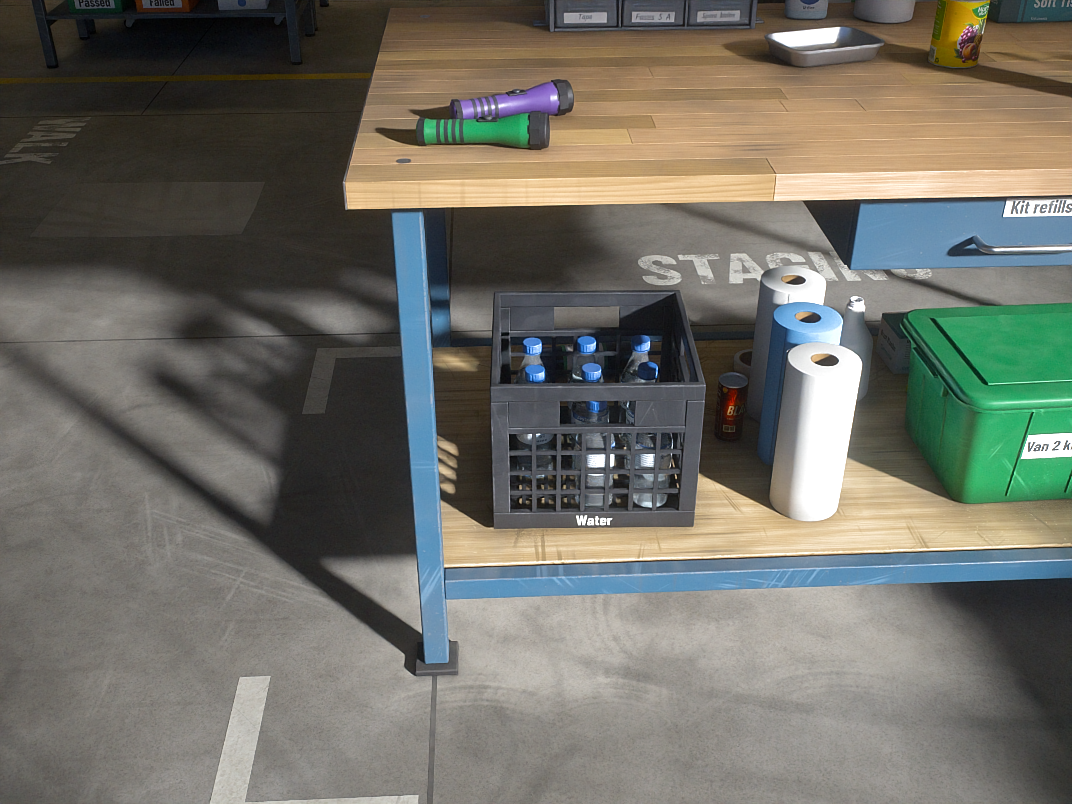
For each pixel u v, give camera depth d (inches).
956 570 71.57
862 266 60.10
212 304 117.56
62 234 132.75
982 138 59.16
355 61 195.53
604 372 82.33
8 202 141.16
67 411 99.99
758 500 76.84
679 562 71.34
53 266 125.36
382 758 67.37
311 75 188.27
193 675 73.07
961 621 77.36
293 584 80.55
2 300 118.32
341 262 126.27
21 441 95.97
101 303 117.74
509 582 70.16
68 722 69.73
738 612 78.11
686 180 54.66
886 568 71.17
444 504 76.44
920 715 70.23
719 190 55.02
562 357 89.57
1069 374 73.02
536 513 73.11
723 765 66.94
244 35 210.44
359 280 122.39
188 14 188.82
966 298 118.78
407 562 82.60
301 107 173.71
